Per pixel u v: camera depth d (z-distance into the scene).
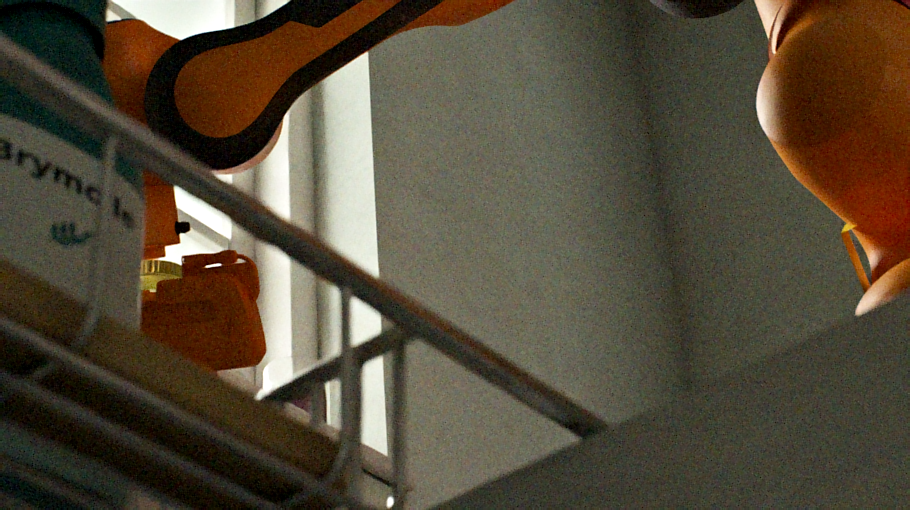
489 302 2.219
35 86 0.386
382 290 0.459
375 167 2.137
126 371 0.390
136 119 1.396
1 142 0.500
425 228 2.171
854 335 0.457
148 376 0.394
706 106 2.797
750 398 0.469
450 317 2.130
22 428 0.392
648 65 2.918
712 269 2.648
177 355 0.407
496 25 2.568
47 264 0.490
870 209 1.151
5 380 0.375
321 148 2.213
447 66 2.394
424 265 2.133
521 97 2.534
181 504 0.424
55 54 0.538
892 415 0.437
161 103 1.318
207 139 1.313
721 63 2.817
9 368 0.382
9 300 0.369
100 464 0.407
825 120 1.101
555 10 2.759
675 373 2.559
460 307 2.158
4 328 0.360
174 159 0.412
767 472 0.453
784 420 0.458
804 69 1.112
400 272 2.083
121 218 0.524
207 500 0.433
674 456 0.476
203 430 0.397
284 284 2.069
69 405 0.386
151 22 2.183
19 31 0.535
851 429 0.443
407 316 0.466
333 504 0.438
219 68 1.312
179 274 1.751
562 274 2.407
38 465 0.455
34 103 0.516
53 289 0.382
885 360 0.446
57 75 0.390
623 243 2.601
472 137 2.366
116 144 0.401
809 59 1.113
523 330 2.258
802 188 2.606
